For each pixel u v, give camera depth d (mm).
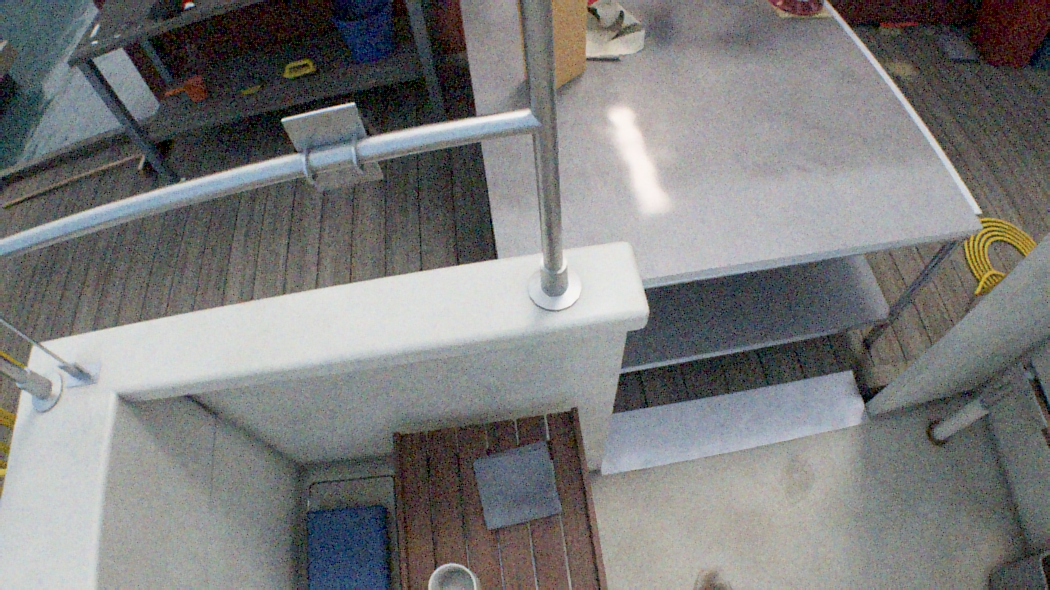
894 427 1757
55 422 755
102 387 775
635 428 1859
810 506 1676
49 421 757
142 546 761
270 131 2735
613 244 808
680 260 1287
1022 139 2330
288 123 485
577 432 1144
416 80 2794
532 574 1039
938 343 1365
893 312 1701
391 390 1066
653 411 1880
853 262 1816
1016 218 2105
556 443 1156
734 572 1613
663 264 1286
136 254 2448
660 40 1678
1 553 657
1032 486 1476
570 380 1124
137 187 2676
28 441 743
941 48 2685
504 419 1276
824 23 1692
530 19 410
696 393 1897
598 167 1438
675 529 1696
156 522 811
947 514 1593
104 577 660
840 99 1506
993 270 1979
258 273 2307
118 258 2452
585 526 1072
